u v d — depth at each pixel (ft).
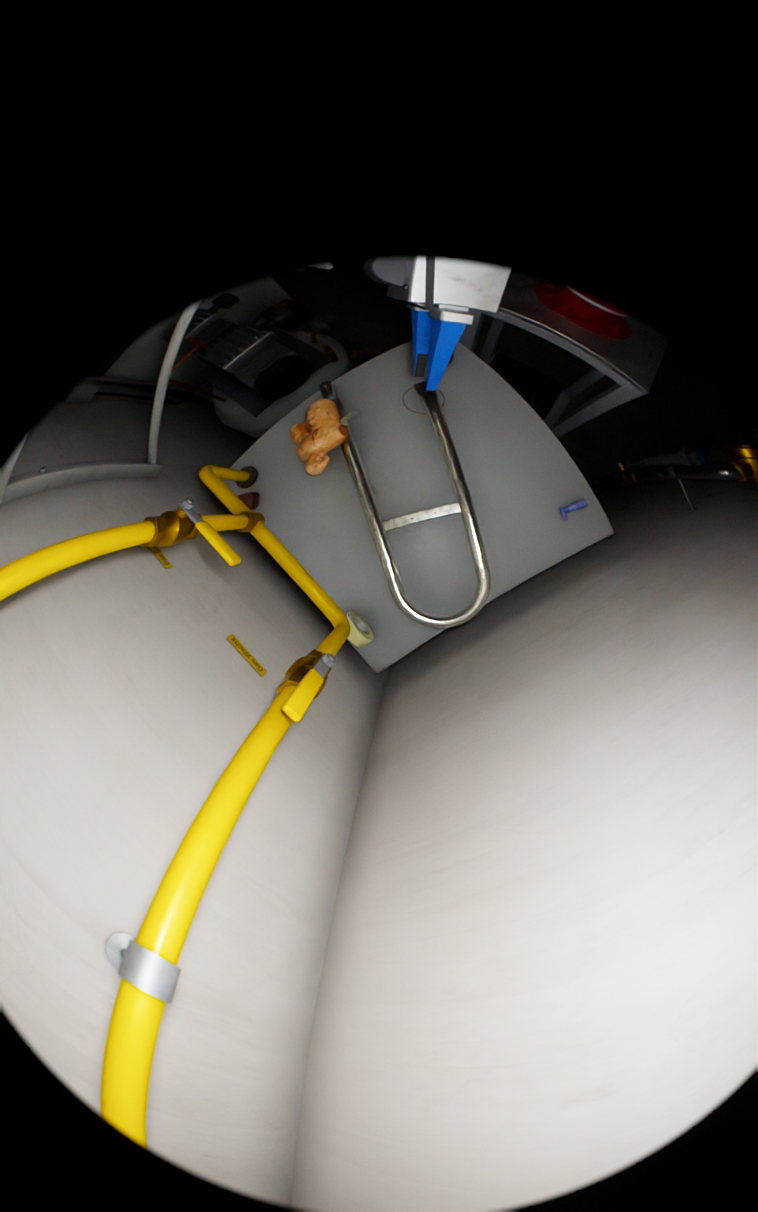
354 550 1.324
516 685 1.052
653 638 0.723
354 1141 0.206
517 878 0.569
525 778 0.746
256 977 0.518
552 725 0.806
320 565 1.371
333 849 0.961
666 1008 0.199
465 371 0.676
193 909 0.290
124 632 0.600
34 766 0.292
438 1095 0.276
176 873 0.296
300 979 0.601
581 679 0.845
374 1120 0.255
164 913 0.250
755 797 0.286
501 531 1.217
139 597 0.671
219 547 0.563
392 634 1.572
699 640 0.577
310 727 1.167
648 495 1.642
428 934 0.593
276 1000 0.513
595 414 1.106
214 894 0.564
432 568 1.360
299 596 1.577
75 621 0.448
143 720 0.593
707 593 0.627
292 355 0.703
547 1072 0.233
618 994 0.275
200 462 1.222
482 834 0.712
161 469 0.864
